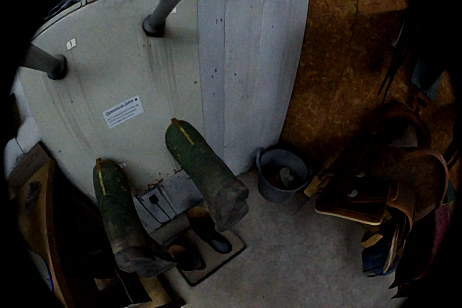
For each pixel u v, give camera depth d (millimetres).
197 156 338
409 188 233
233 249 898
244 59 610
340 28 547
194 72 399
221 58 540
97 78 233
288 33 660
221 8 396
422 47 195
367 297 492
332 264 776
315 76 843
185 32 307
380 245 605
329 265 775
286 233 973
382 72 491
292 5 540
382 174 312
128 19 201
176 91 400
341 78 714
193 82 418
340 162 600
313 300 614
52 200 204
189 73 391
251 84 734
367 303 450
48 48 98
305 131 1113
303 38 767
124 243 196
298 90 997
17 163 139
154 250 265
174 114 440
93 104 257
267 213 1080
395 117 436
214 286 726
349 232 924
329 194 472
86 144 288
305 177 1001
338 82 741
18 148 137
